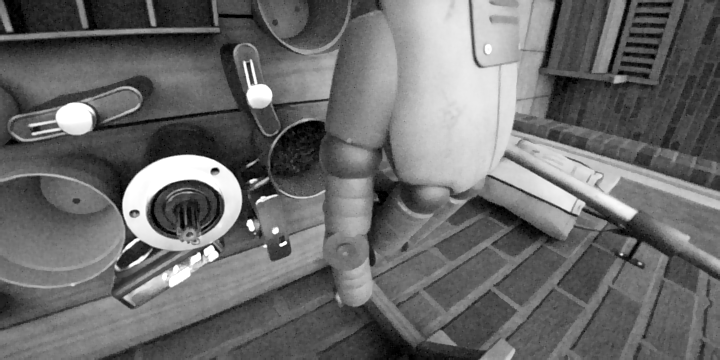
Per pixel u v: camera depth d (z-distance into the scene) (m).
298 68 0.357
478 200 0.791
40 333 0.277
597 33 2.016
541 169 0.484
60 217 0.248
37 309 0.268
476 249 0.595
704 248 1.022
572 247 0.595
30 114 0.160
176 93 0.288
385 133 0.081
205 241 0.231
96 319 0.312
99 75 0.242
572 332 0.403
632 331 0.394
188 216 0.190
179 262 0.269
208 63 0.295
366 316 0.441
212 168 0.227
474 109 0.075
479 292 0.486
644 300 0.448
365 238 0.095
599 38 2.001
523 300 0.466
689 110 1.918
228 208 0.233
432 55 0.068
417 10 0.066
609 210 0.401
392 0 0.068
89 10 0.199
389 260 0.564
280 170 0.358
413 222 0.092
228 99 0.321
